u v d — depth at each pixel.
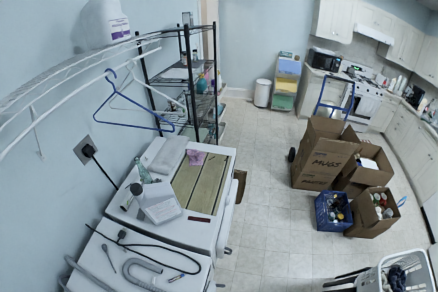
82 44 0.521
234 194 0.969
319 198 1.467
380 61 1.964
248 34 2.474
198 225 0.651
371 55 1.979
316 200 1.563
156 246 0.573
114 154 0.881
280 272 1.089
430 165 1.118
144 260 0.528
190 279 0.488
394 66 1.879
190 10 1.419
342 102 2.180
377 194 1.115
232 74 3.049
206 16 2.402
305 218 1.441
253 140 2.335
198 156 0.915
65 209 0.552
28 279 0.268
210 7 2.208
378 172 1.142
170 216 0.643
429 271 0.284
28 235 0.338
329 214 1.327
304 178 1.559
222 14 2.330
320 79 2.147
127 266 0.485
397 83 1.759
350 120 2.317
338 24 1.697
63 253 0.498
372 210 0.976
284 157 2.075
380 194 1.111
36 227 0.385
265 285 1.021
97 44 0.454
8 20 0.173
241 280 1.068
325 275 0.998
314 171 1.456
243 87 3.177
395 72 1.935
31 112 0.238
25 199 0.355
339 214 1.302
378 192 1.136
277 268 1.118
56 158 0.511
